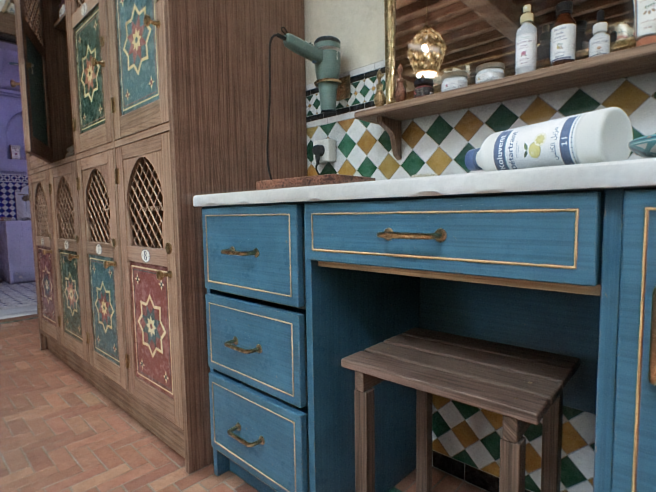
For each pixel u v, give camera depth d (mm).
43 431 1450
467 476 1142
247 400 1022
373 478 824
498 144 699
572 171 495
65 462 1265
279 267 901
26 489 1142
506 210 562
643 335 469
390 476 1113
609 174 470
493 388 668
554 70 816
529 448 1023
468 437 1132
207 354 1222
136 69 1261
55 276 2030
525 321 988
